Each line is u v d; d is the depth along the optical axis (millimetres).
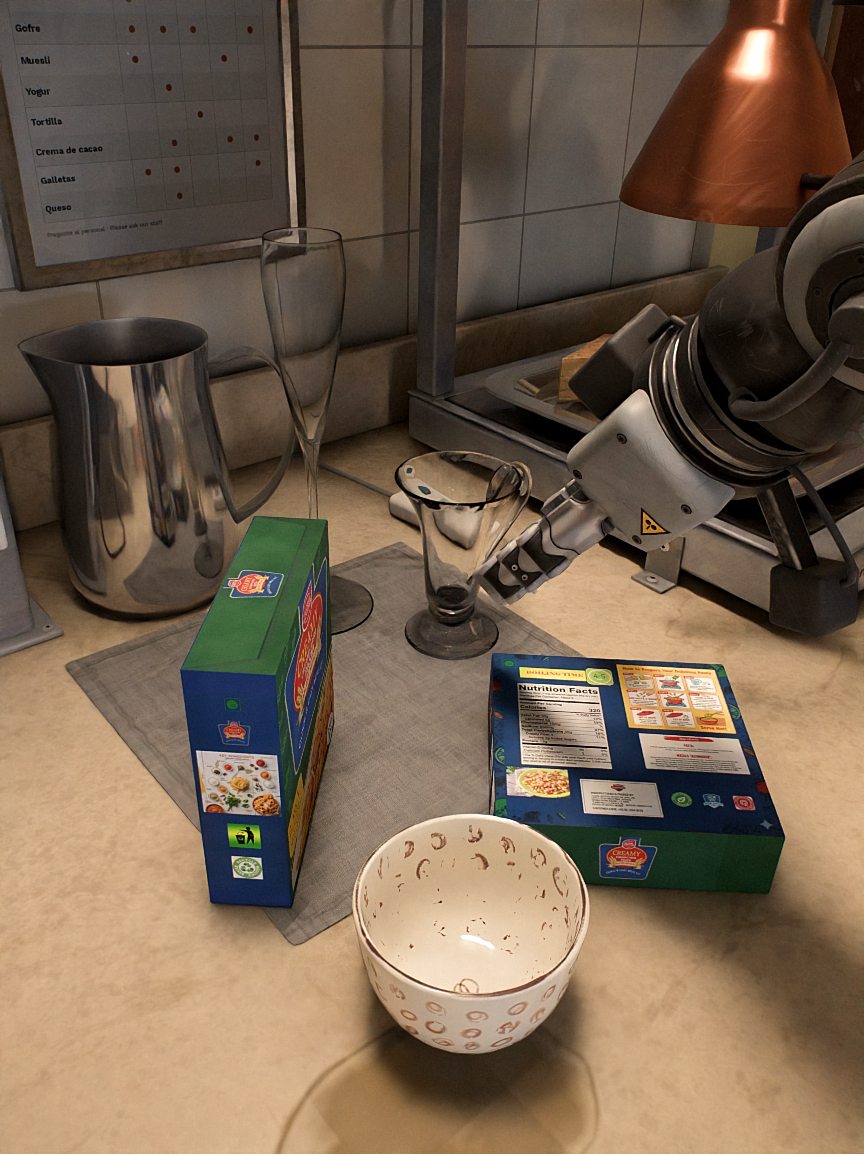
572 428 740
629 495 361
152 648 603
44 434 711
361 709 557
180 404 582
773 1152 348
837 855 471
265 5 718
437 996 334
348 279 870
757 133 637
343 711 555
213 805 404
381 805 491
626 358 357
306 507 778
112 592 617
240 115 739
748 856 437
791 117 635
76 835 469
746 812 442
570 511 405
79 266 698
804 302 269
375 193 853
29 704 555
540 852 399
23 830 471
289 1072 369
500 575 466
